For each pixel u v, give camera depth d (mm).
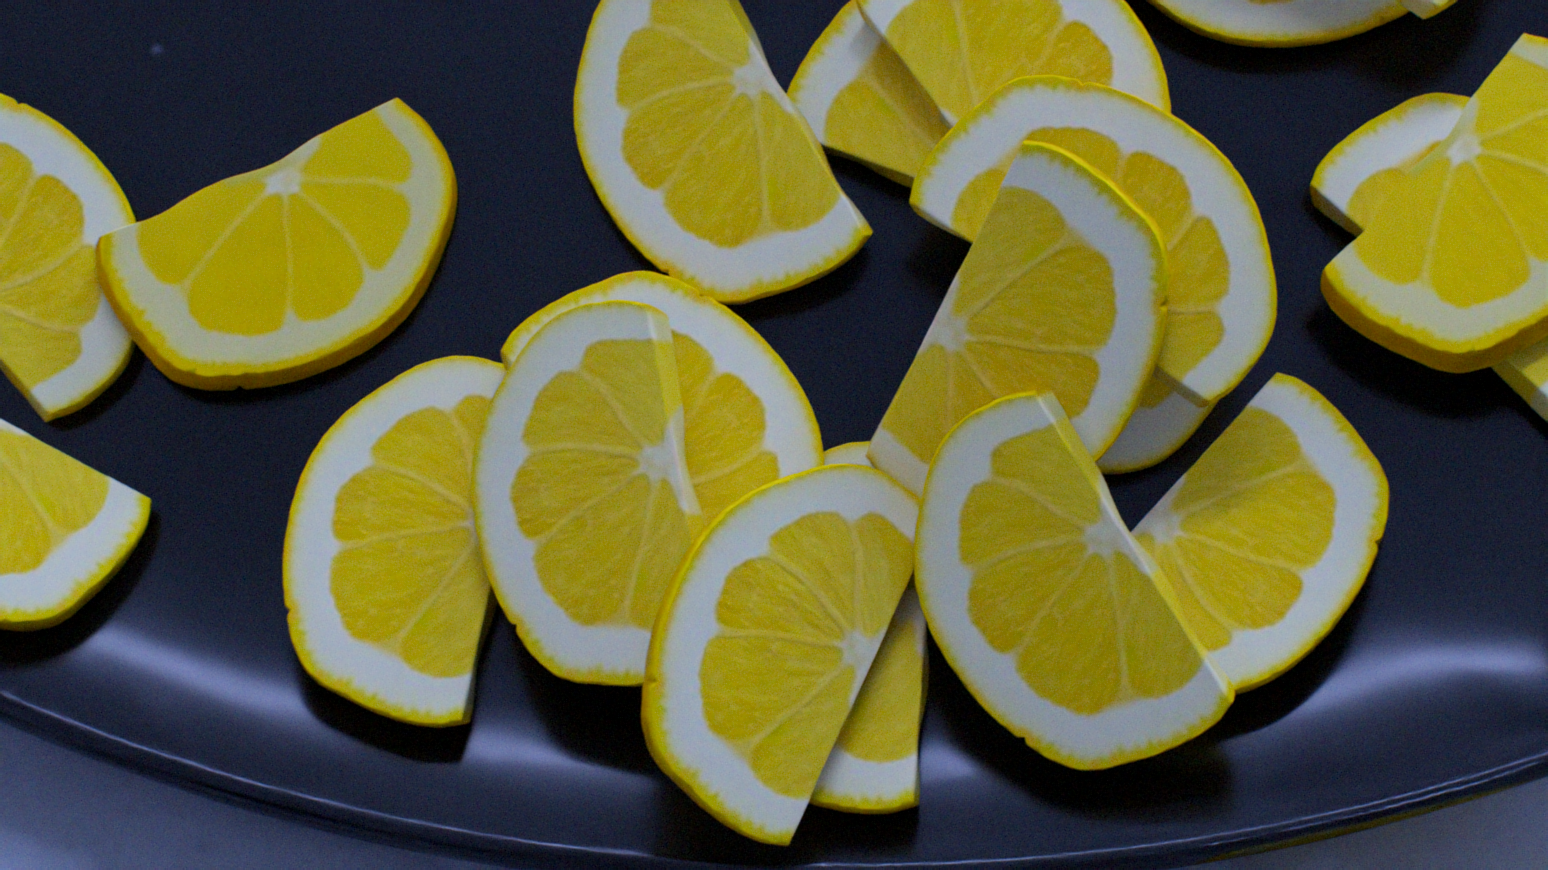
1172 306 542
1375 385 567
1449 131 566
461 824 545
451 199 569
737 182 565
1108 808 545
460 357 563
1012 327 542
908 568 546
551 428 547
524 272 572
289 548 554
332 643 550
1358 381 568
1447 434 564
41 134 572
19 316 565
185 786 547
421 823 545
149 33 581
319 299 563
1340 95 577
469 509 556
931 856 542
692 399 555
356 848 564
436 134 577
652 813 548
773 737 533
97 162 571
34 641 555
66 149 571
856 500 543
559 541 546
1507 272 550
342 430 560
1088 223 534
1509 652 551
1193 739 551
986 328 543
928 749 553
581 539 545
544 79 579
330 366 565
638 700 557
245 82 579
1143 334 535
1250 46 575
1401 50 578
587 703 557
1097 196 533
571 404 547
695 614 530
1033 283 539
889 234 573
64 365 564
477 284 572
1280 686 553
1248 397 567
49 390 563
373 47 580
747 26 570
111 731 548
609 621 542
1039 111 547
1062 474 536
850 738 544
